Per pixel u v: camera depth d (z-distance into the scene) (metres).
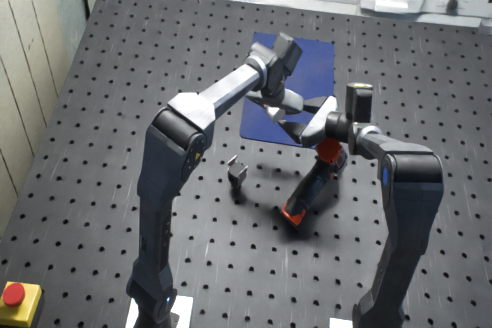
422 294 1.200
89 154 1.374
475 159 1.430
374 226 1.295
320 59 1.621
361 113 1.112
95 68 1.551
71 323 1.122
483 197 1.361
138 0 1.738
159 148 0.836
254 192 1.333
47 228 1.246
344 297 1.185
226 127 1.452
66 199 1.293
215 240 1.249
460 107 1.537
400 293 0.900
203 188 1.332
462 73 1.618
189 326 1.129
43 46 1.765
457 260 1.254
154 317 0.980
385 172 0.829
